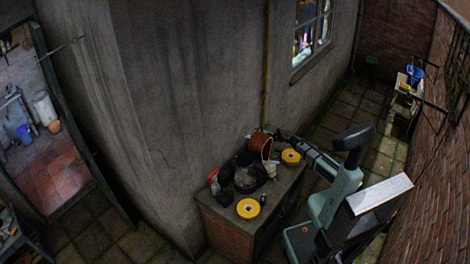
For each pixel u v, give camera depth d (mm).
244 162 1445
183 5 932
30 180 2665
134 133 1096
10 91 2842
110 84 987
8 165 2856
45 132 3468
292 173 1688
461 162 993
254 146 1583
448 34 1920
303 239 1902
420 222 1293
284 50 1842
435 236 944
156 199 1509
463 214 731
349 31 3507
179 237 1760
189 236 1760
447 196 1018
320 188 2598
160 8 851
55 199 2471
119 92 963
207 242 2079
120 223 2309
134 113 969
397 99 3878
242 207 1454
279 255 2057
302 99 2645
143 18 812
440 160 1390
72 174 2790
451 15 1748
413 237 1278
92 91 1226
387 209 1181
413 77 3147
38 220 2056
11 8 1184
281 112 2271
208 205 1519
